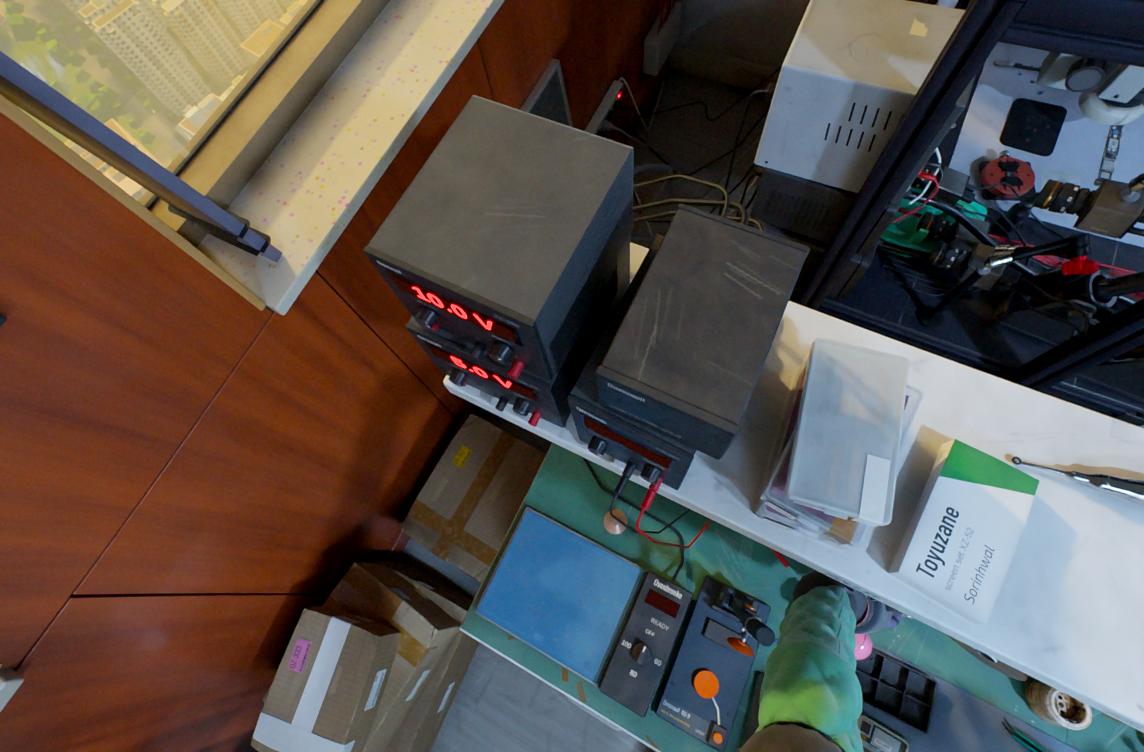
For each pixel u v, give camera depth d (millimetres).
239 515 1076
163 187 762
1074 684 568
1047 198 866
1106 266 1126
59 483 741
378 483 1536
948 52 616
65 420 716
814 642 519
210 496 989
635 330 480
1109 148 1216
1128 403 1032
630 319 485
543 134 537
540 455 1652
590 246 521
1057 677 571
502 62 1298
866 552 631
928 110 692
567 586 1010
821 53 771
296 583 1352
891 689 912
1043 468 635
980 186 1223
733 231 504
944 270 1166
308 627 1208
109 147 672
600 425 580
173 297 782
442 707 1557
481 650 1707
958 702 898
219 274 831
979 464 624
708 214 513
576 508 1080
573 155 524
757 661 951
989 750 872
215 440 951
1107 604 588
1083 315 900
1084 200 845
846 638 577
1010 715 885
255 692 1372
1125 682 564
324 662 1178
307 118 1083
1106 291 956
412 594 1438
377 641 1185
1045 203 870
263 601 1255
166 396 832
